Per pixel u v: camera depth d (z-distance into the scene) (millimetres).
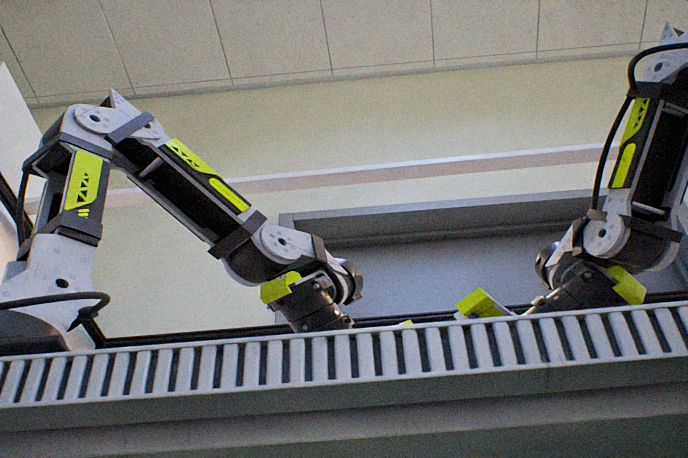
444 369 471
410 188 2228
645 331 473
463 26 2536
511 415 486
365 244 2224
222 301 1976
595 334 476
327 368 483
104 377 498
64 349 568
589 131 2342
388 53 2607
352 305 2071
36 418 494
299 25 2522
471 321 493
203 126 2559
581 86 2520
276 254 936
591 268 878
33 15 2475
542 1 2473
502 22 2527
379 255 2199
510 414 486
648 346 465
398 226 2191
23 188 861
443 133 2404
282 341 503
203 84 2684
